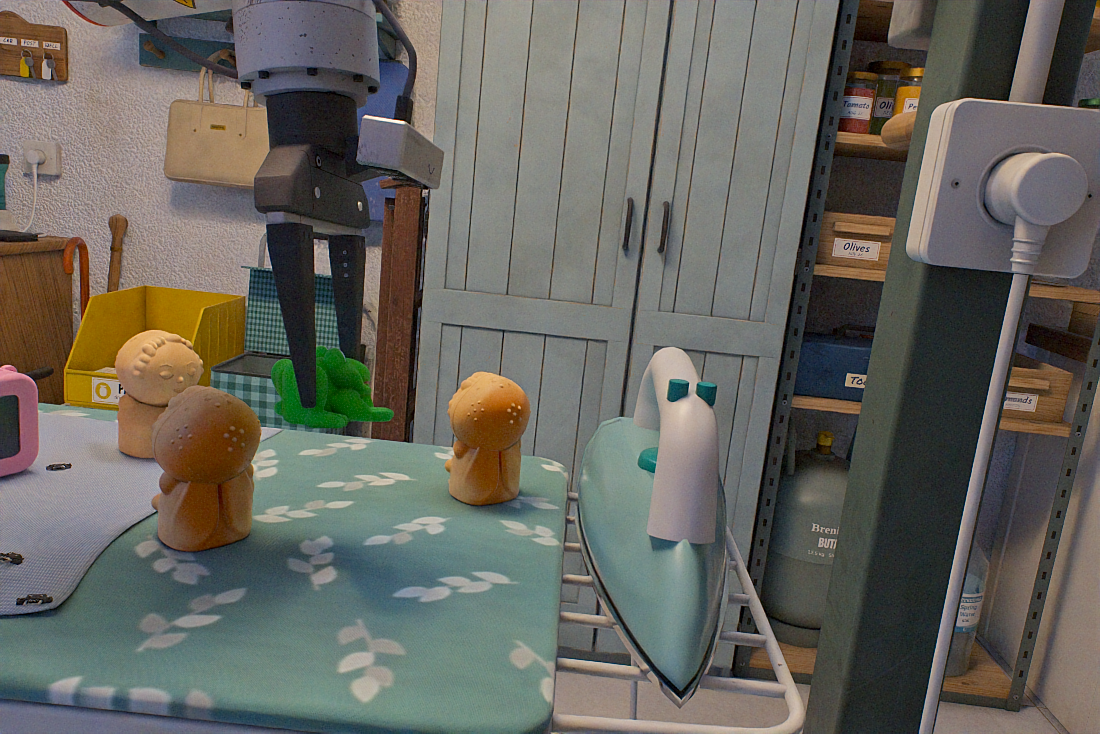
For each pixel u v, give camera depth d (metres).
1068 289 1.857
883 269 1.896
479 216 1.783
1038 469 2.211
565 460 1.885
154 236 2.342
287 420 0.491
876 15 1.864
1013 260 0.427
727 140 1.728
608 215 1.770
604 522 0.545
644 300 1.797
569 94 1.725
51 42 2.228
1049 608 2.103
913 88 1.841
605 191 1.760
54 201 2.335
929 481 0.499
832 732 0.541
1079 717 1.951
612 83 1.715
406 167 0.449
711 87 1.708
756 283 1.784
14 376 0.568
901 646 0.522
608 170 1.751
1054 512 1.940
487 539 0.557
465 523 0.579
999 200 0.429
